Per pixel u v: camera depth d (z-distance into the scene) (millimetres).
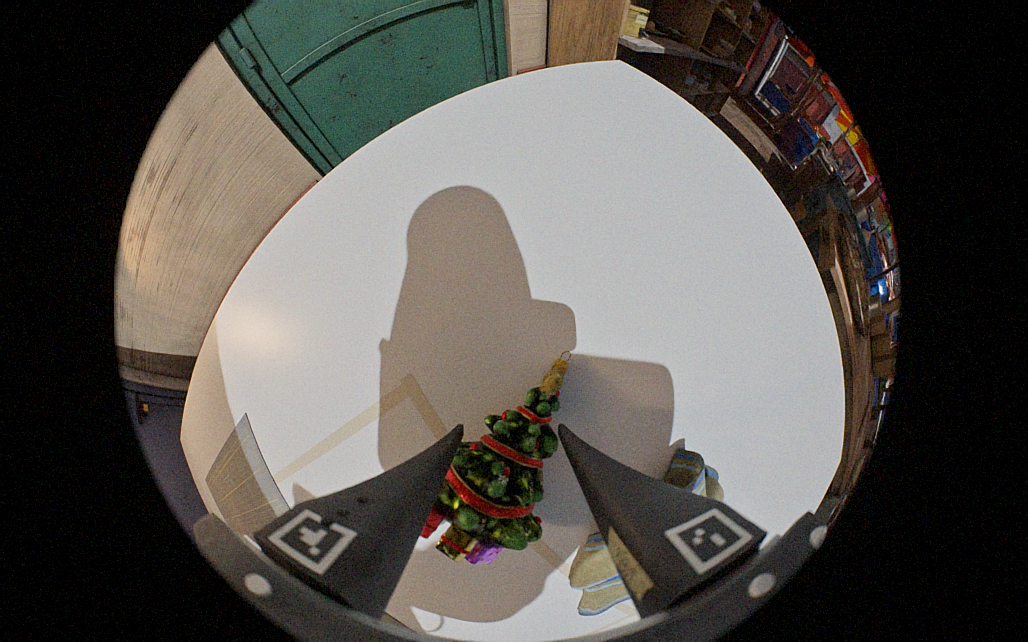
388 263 211
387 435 174
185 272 274
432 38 413
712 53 383
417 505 58
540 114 252
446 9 324
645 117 252
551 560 137
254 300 216
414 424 176
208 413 174
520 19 419
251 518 123
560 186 221
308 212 239
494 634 95
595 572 114
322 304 206
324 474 163
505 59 595
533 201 218
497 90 274
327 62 291
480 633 95
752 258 193
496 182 225
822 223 305
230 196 328
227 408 179
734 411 157
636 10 246
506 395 179
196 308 379
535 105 258
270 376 190
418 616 105
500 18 410
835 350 138
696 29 303
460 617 109
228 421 173
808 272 182
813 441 110
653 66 699
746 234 201
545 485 159
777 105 1219
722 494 110
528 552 141
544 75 284
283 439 171
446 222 217
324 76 326
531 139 240
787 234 199
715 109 1201
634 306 190
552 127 245
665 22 391
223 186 284
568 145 235
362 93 464
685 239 202
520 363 184
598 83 277
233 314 215
